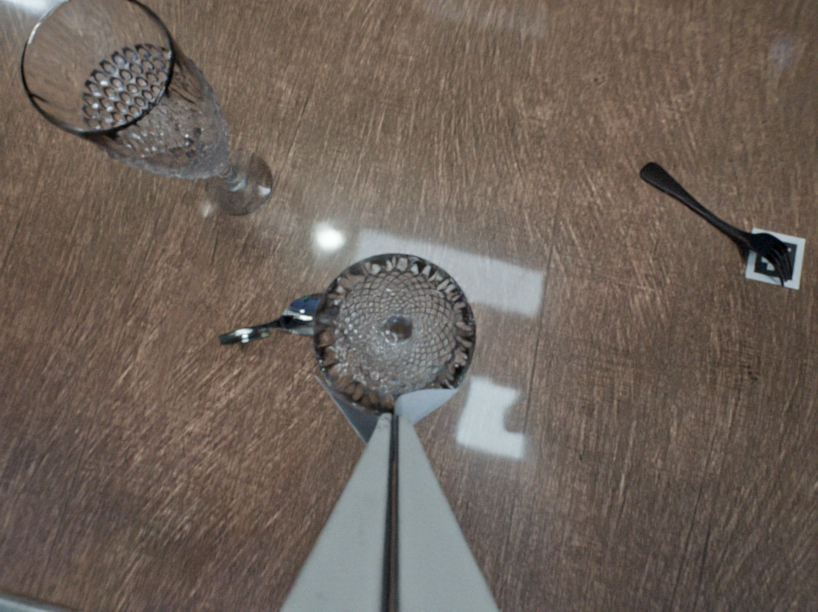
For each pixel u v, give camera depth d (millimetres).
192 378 300
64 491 292
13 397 300
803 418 294
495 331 302
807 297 303
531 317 303
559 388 297
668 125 319
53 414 298
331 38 329
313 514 289
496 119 321
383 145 319
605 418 295
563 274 307
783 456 291
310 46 329
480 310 304
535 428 294
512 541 286
